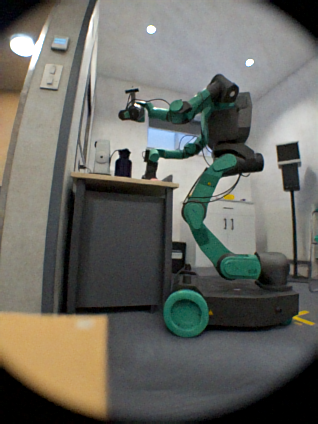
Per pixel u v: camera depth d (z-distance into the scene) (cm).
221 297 86.6
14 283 74.3
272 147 258.5
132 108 103.0
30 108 86.0
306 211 196.7
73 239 97.1
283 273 97.0
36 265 77.8
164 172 259.0
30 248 78.1
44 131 86.4
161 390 49.3
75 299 93.3
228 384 50.9
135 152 251.9
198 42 199.4
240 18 165.4
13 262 75.4
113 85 257.4
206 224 213.9
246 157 111.0
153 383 52.3
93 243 104.2
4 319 27.2
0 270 73.5
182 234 241.4
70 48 95.7
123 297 104.2
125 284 105.5
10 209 78.0
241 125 111.2
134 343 75.2
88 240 103.7
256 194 282.8
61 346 22.4
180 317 84.2
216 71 239.8
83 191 102.0
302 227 199.8
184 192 262.7
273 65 218.8
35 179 82.6
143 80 263.1
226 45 199.8
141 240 111.5
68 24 97.4
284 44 186.0
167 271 107.9
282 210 227.9
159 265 112.2
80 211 100.0
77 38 97.6
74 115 101.5
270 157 261.2
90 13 101.8
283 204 236.0
